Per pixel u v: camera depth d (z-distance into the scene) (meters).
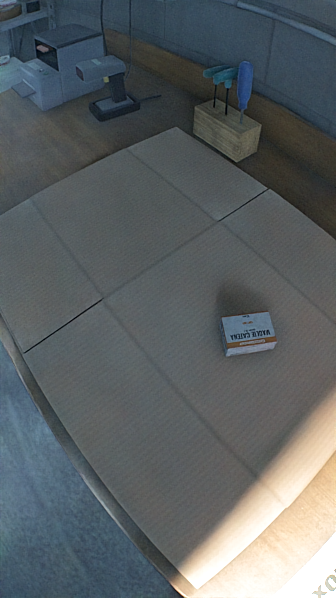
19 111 0.950
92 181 0.734
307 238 0.654
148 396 0.464
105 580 0.888
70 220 0.661
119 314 0.540
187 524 0.360
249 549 0.347
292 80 0.755
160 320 0.537
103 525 1.025
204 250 0.623
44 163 0.786
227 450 0.421
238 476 0.399
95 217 0.667
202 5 0.827
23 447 1.174
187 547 0.340
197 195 0.712
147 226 0.655
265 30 0.732
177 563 0.326
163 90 1.025
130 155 0.793
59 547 0.948
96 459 0.406
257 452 0.419
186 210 0.684
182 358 0.501
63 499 1.069
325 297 0.573
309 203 0.736
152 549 0.346
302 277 0.597
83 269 0.590
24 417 1.251
